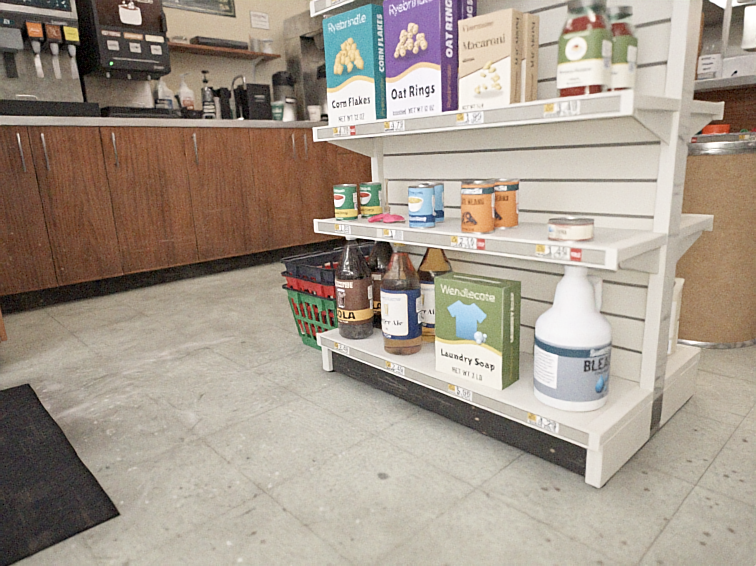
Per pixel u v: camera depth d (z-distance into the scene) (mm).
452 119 1120
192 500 1041
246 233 3207
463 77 1107
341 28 1353
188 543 923
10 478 1137
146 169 2749
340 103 1412
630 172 1107
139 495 1063
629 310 1166
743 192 1575
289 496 1041
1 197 2342
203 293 2712
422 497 1021
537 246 1008
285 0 3903
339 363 1597
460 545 891
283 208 3362
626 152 1105
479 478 1073
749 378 1474
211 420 1363
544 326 1067
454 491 1035
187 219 2940
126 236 2731
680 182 1061
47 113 2413
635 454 1132
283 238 3396
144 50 2729
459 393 1209
